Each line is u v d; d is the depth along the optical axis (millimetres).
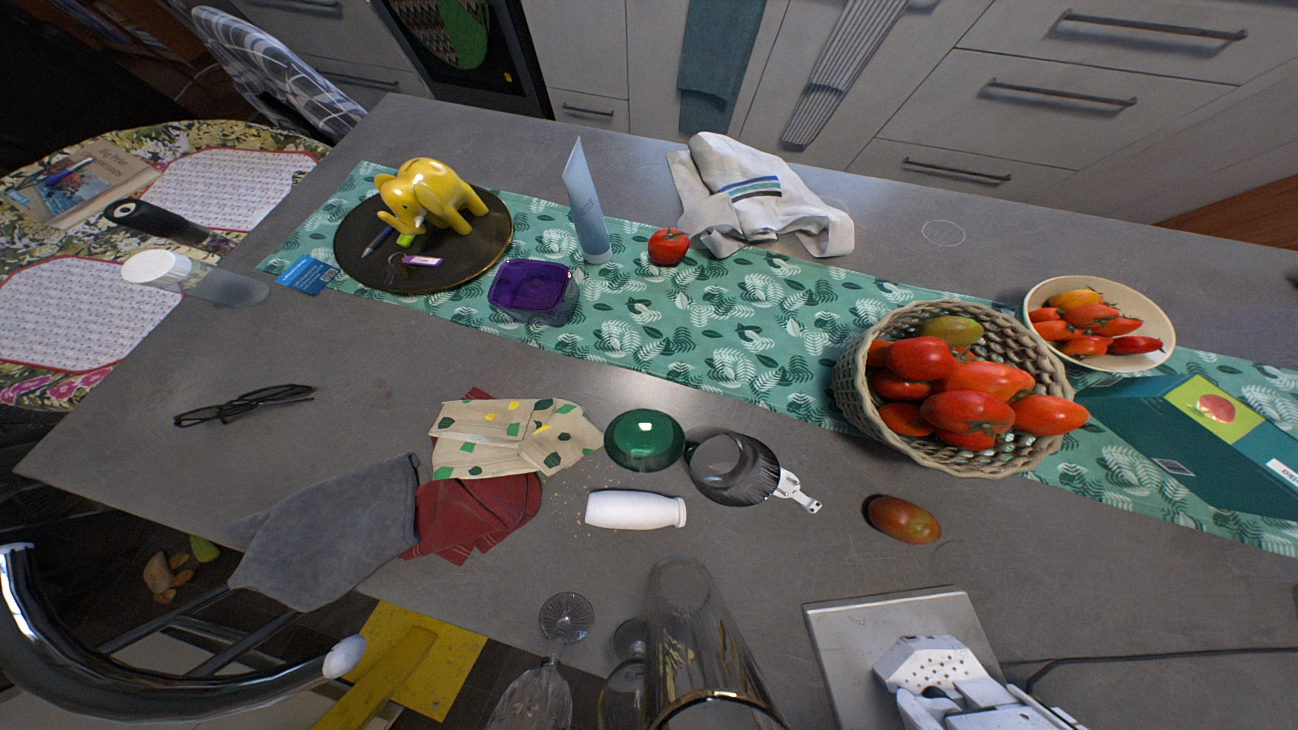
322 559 291
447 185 348
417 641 953
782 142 1146
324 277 389
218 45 617
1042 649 271
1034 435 262
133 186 644
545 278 395
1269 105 760
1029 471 315
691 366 355
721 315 375
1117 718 256
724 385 348
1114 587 284
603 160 457
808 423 334
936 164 1082
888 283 385
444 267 396
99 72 1386
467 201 388
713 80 965
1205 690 261
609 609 285
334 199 441
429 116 492
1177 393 278
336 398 351
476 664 981
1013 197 1129
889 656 258
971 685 239
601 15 903
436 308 384
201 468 329
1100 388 326
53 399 496
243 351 370
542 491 317
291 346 372
